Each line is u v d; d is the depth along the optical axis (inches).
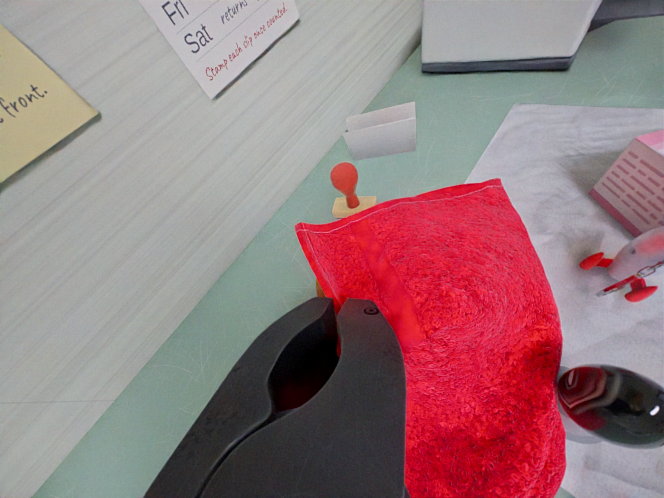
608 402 4.08
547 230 8.21
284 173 13.42
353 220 8.22
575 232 7.89
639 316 6.35
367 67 15.16
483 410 5.74
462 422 5.89
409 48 17.77
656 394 3.77
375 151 12.53
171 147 8.88
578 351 6.40
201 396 9.30
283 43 10.53
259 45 9.66
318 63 12.29
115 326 9.84
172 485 2.35
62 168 7.04
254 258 12.15
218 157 10.32
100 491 8.71
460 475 5.28
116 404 10.40
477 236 6.92
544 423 4.93
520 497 4.62
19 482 9.40
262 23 9.45
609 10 10.39
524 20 11.01
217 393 3.23
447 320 5.21
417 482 5.64
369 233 7.78
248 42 9.33
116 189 8.16
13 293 7.27
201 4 7.89
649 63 10.33
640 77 10.12
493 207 8.11
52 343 8.48
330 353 5.44
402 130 10.96
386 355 3.51
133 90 7.53
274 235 12.52
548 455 5.17
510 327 5.75
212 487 2.30
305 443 2.55
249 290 11.20
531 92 11.71
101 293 9.01
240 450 2.56
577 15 10.03
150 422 9.45
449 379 5.97
